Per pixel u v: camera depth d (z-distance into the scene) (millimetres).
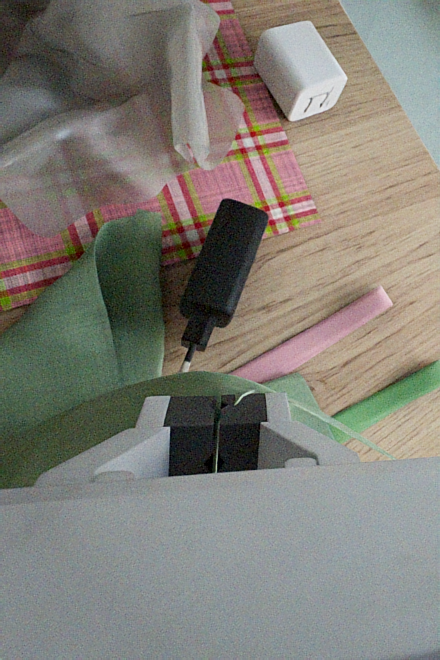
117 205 349
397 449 374
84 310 311
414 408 387
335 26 461
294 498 79
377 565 69
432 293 420
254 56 422
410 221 432
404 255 421
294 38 390
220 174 381
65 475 90
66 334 308
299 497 80
